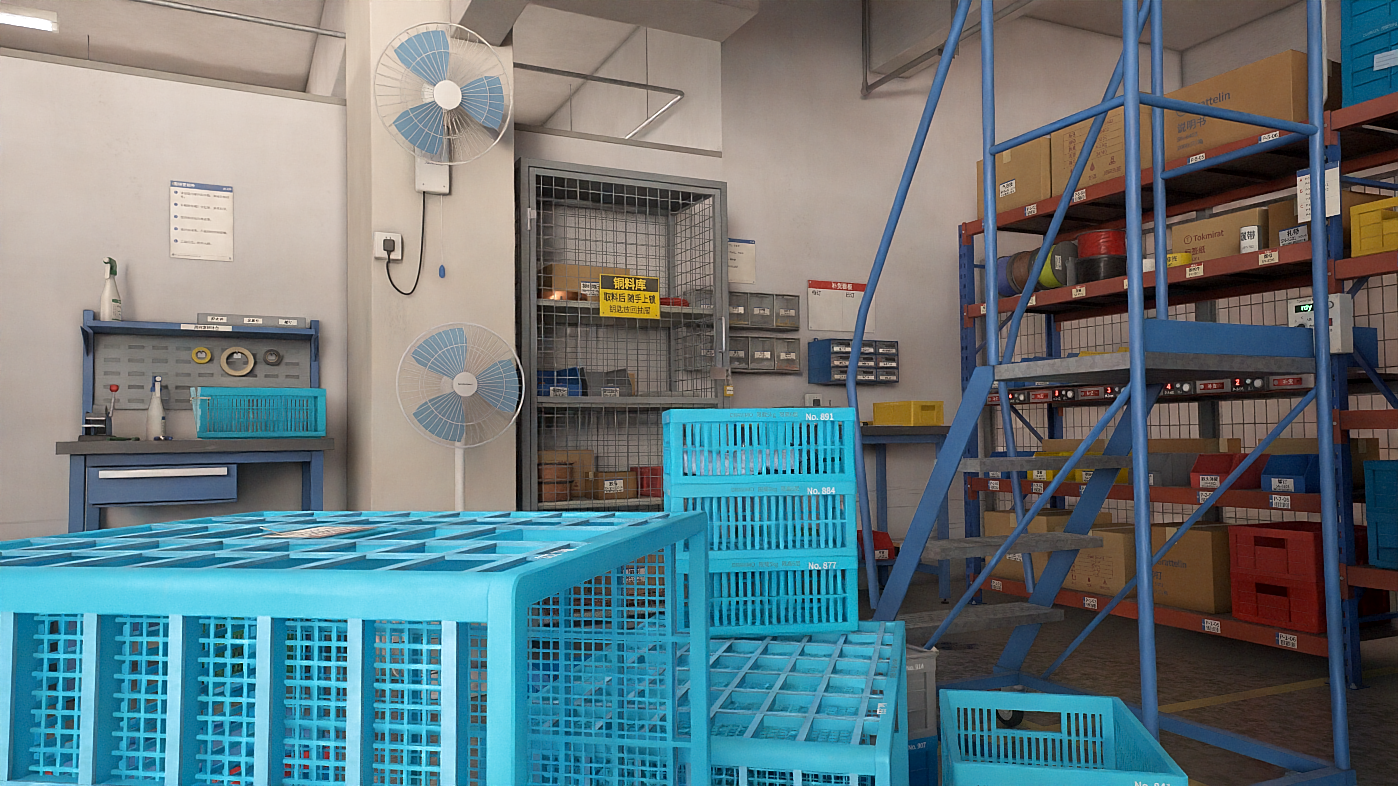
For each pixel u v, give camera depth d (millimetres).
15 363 3524
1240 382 3388
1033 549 2304
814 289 5032
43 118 3593
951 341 5432
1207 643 3748
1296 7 5701
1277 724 2719
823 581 1542
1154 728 1678
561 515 928
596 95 6495
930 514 2206
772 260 4936
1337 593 1912
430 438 3148
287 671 3420
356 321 3726
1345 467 3139
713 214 4138
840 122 5157
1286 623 3319
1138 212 1713
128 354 3659
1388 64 3066
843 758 980
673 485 1516
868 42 5258
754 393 4857
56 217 3596
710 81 4951
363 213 3544
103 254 3653
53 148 3602
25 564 623
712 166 4804
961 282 4722
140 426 3681
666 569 914
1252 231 3493
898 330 5272
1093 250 4066
